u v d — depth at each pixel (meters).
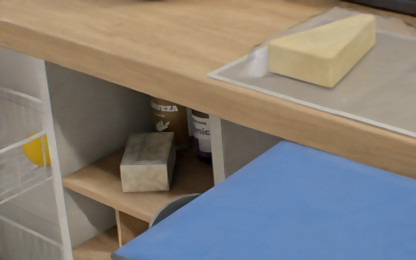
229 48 1.276
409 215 0.940
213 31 1.327
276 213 0.957
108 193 1.557
